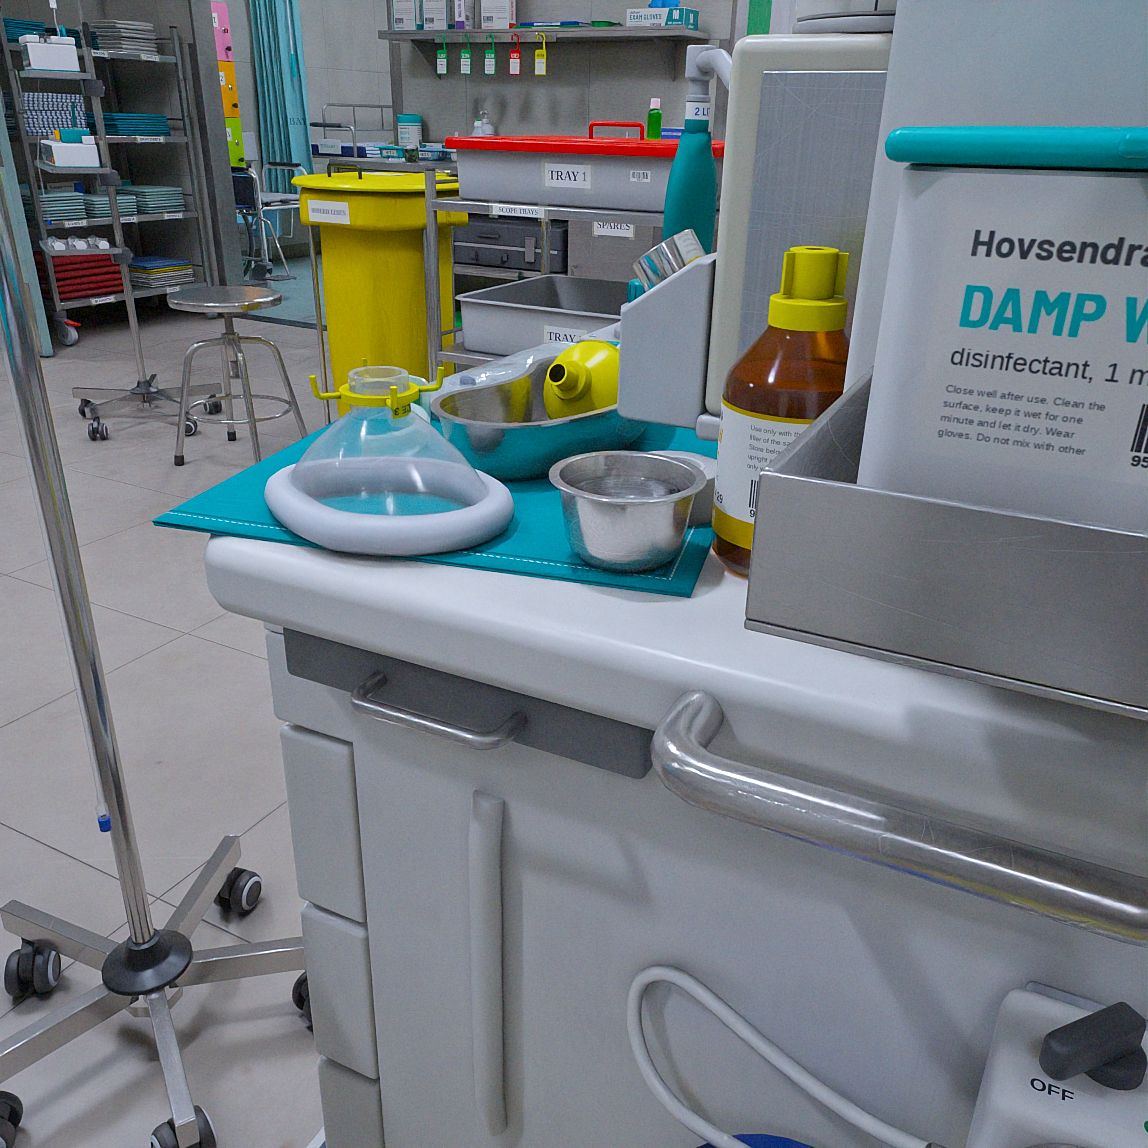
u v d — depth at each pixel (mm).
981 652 219
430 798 565
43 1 4928
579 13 4056
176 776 1737
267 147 7248
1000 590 212
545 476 577
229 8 6807
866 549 222
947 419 216
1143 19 291
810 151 464
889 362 221
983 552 211
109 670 2058
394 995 647
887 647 228
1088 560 203
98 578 2455
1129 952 413
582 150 2106
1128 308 194
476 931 565
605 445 596
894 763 367
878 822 324
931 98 321
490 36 3981
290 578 474
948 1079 477
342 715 574
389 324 2708
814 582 230
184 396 3164
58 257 4742
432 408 571
